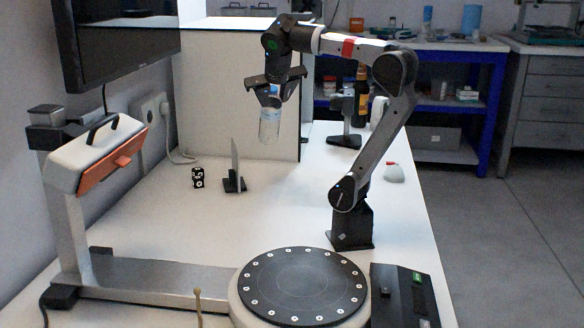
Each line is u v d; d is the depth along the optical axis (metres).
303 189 1.297
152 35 1.170
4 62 0.811
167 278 0.858
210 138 1.502
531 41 2.944
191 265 0.897
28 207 0.898
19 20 0.841
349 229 1.002
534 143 3.105
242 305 0.774
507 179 3.222
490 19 3.490
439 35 3.115
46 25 0.915
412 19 3.575
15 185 0.859
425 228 1.103
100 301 0.849
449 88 3.530
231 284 0.831
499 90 2.995
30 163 0.896
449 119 3.552
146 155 1.408
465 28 3.338
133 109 1.269
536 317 1.918
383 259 0.982
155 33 1.187
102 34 0.940
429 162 3.505
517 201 2.908
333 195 0.973
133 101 1.302
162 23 1.225
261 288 0.799
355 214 0.991
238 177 1.230
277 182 1.340
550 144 3.091
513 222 2.660
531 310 1.958
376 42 0.857
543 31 3.096
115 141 0.779
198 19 1.784
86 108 1.074
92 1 0.897
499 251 2.379
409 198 1.250
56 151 0.684
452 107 3.085
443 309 0.835
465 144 3.468
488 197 2.959
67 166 0.672
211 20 1.628
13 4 0.823
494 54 2.920
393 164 1.463
